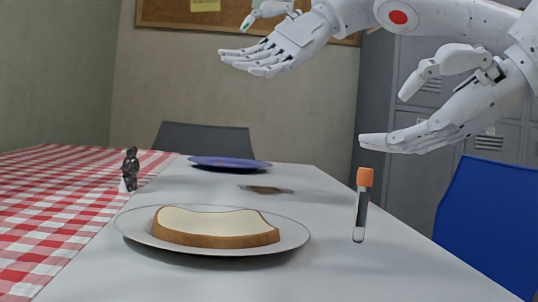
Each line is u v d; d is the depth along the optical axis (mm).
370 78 1863
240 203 643
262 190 766
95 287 295
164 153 1180
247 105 2022
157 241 377
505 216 928
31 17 1022
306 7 1984
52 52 1200
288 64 657
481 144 1661
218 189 741
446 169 1656
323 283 351
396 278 372
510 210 916
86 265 334
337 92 2056
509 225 907
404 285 355
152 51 1956
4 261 308
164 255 383
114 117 1968
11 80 960
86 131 1617
